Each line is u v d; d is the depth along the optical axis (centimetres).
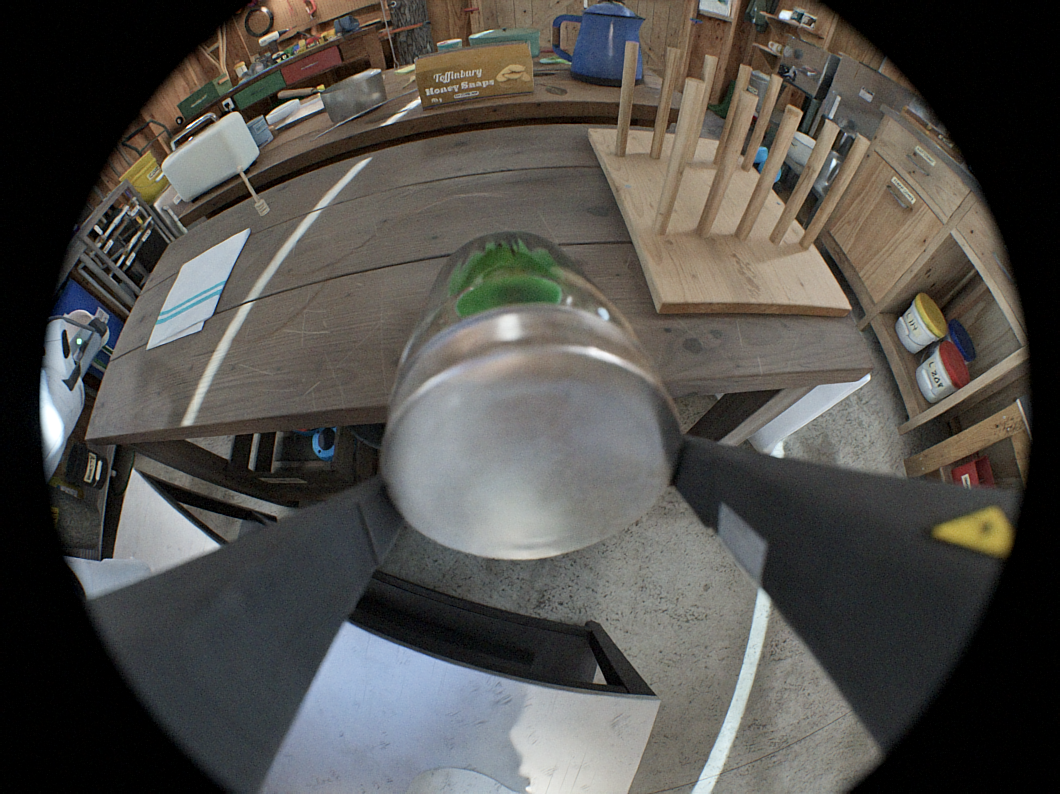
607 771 26.2
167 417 29.2
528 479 7.9
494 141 46.6
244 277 37.6
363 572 6.4
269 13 91.2
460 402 6.3
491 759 27.5
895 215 77.0
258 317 34.0
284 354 31.4
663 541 89.4
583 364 6.1
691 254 32.0
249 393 29.7
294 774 23.3
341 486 73.6
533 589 86.0
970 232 44.6
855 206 97.9
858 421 99.6
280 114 65.7
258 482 69.7
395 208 39.9
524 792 25.2
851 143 114.8
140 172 78.9
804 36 93.7
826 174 110.7
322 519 5.6
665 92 30.6
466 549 9.4
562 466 7.7
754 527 5.1
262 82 116.0
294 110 64.6
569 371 6.2
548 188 39.9
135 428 28.8
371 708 29.9
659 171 38.8
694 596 82.6
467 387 6.1
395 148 48.4
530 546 9.7
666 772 60.0
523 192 39.7
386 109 52.9
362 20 128.3
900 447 93.8
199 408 29.4
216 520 92.6
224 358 31.9
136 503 39.3
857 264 108.0
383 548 7.4
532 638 68.3
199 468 56.5
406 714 29.8
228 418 28.7
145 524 37.8
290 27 111.2
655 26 157.5
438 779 24.4
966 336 74.4
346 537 6.1
